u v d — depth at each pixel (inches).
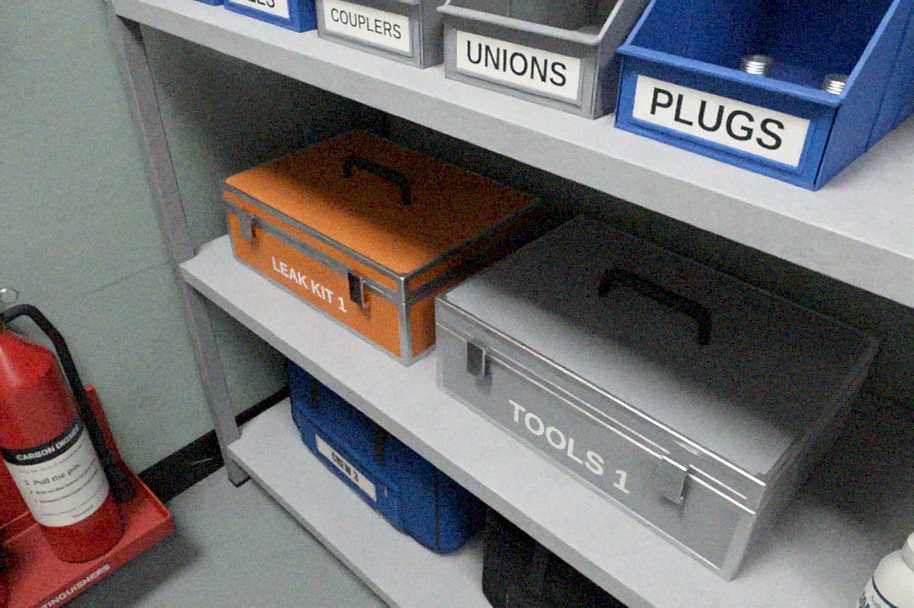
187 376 53.42
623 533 28.85
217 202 49.37
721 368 28.75
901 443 32.79
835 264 16.24
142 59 38.56
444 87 23.61
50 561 45.66
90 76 39.99
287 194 41.22
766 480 23.99
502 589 40.98
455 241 36.89
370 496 48.14
